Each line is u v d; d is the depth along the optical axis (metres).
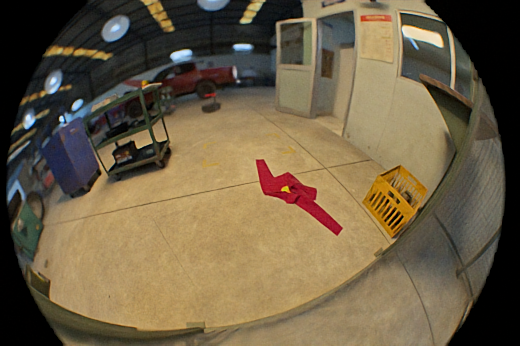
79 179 0.836
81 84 3.927
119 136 0.878
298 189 1.008
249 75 9.978
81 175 0.857
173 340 0.173
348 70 1.898
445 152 0.459
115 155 1.048
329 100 2.600
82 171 0.877
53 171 0.526
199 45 7.257
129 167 1.096
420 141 0.724
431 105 0.463
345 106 2.390
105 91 6.131
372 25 0.517
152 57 6.470
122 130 0.954
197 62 8.077
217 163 1.305
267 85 10.564
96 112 0.629
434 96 0.183
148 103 4.363
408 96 0.679
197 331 0.304
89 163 1.010
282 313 0.414
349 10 0.584
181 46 6.690
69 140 0.607
